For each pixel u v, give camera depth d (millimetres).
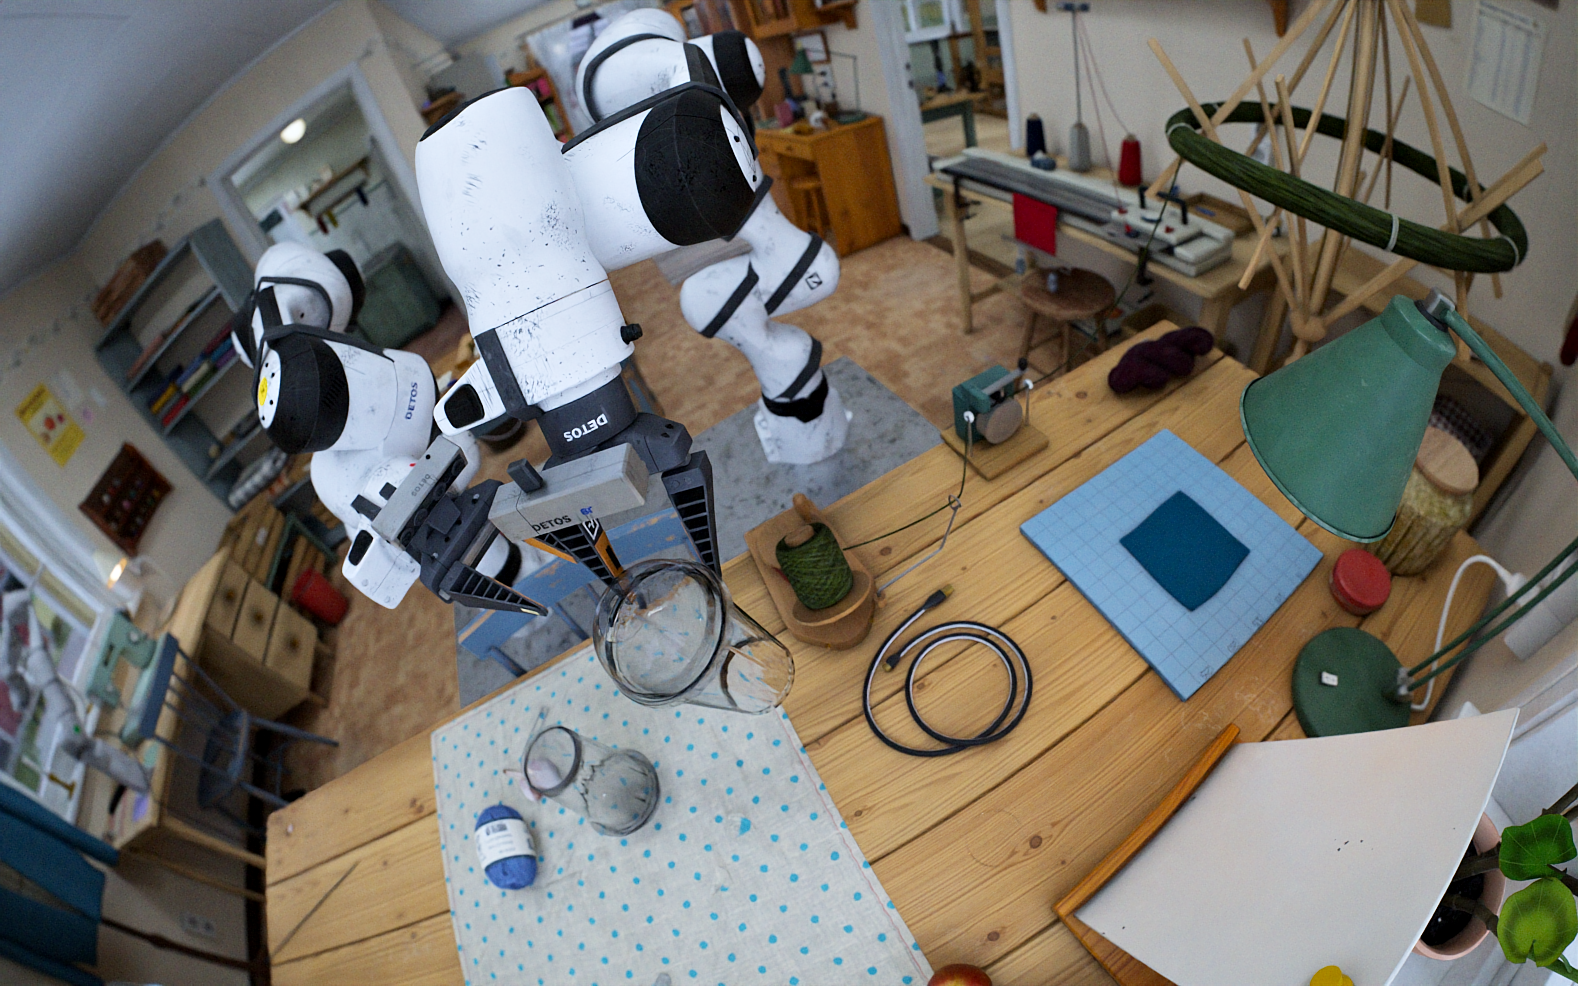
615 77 380
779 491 1002
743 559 784
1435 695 399
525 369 265
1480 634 428
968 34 4607
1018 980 383
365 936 476
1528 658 261
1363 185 858
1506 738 154
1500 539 566
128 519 1246
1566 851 75
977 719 565
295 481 2163
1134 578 611
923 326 2418
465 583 382
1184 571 593
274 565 1862
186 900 818
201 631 1198
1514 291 597
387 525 327
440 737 682
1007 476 773
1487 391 763
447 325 4458
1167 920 300
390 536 325
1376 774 244
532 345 260
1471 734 184
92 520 1020
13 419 607
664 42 371
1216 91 1081
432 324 4569
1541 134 358
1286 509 619
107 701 747
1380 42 591
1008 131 4385
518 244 239
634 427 321
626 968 448
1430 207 717
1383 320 215
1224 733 453
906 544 738
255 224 1642
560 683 708
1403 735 246
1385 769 239
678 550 964
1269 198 403
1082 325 1843
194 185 1282
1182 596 574
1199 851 348
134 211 1104
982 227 3006
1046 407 846
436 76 2008
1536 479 505
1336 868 211
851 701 613
